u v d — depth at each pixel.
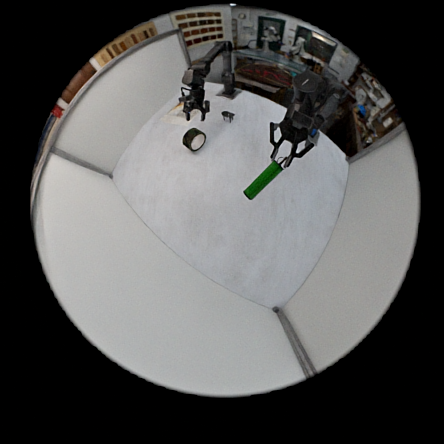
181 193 0.561
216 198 0.546
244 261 0.497
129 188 0.593
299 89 0.135
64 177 0.162
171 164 0.589
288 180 0.536
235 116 0.612
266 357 0.116
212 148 0.585
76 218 0.165
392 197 0.125
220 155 0.576
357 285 0.156
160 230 0.542
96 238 0.207
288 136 0.244
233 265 0.497
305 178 0.532
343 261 0.298
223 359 0.102
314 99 0.148
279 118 0.595
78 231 0.150
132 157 0.627
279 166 0.262
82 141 0.275
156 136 0.633
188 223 0.538
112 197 0.469
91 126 0.284
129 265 0.249
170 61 0.380
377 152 0.231
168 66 0.411
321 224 0.491
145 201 0.571
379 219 0.184
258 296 0.462
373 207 0.238
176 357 0.072
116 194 0.531
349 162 0.512
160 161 0.599
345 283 0.217
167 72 0.454
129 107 0.453
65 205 0.133
